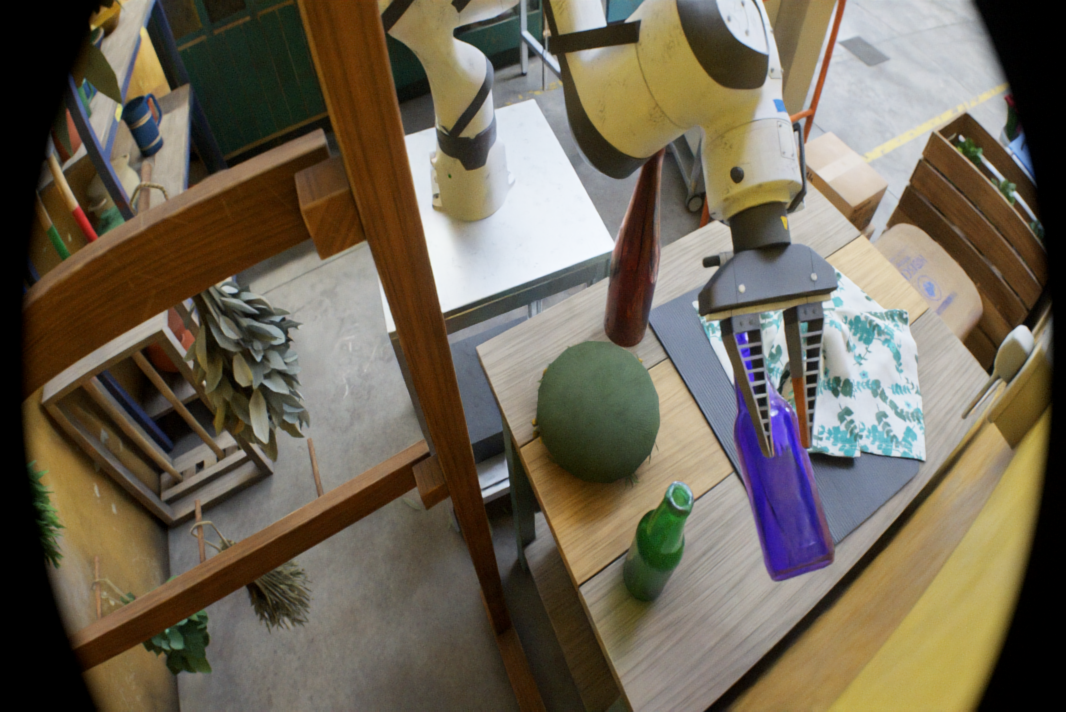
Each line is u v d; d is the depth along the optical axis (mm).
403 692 1208
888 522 593
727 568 576
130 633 531
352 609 1316
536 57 2887
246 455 1491
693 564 580
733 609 551
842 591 596
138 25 1358
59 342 294
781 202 404
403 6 651
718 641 534
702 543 593
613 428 616
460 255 879
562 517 615
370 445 1578
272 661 1240
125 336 1024
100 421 1226
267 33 2057
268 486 1506
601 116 411
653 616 551
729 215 421
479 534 769
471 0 684
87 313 298
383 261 361
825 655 357
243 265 349
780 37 1499
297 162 326
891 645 236
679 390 708
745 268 403
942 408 676
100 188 1306
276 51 2124
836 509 602
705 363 725
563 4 413
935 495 576
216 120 2153
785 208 407
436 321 429
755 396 406
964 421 663
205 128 2029
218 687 1198
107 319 310
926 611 230
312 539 616
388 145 308
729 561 580
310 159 330
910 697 159
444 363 469
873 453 640
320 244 330
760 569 573
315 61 255
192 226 310
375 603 1324
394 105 294
